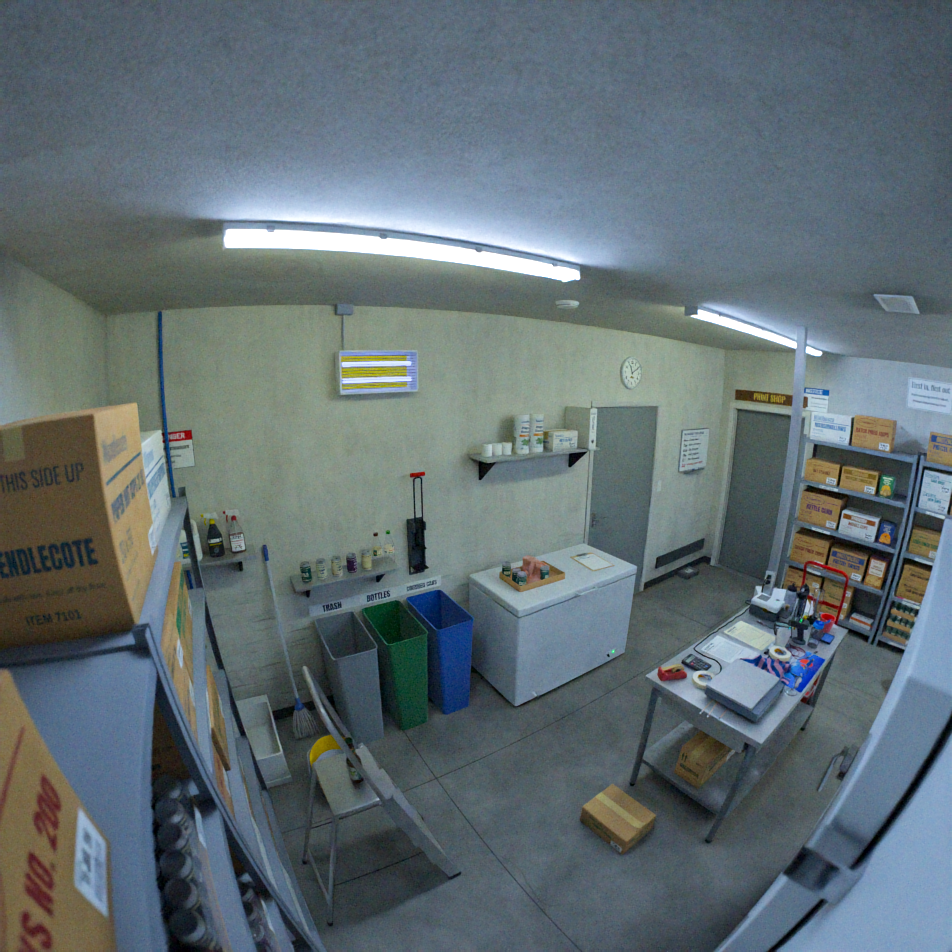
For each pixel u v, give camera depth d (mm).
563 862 1831
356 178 801
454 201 972
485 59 430
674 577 5182
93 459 603
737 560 5248
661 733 2738
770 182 688
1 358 696
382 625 3081
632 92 484
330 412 2619
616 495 4266
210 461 2267
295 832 1898
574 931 1432
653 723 2844
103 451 638
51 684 480
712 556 5472
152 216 776
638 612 4408
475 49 408
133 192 626
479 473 3320
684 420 4690
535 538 3777
